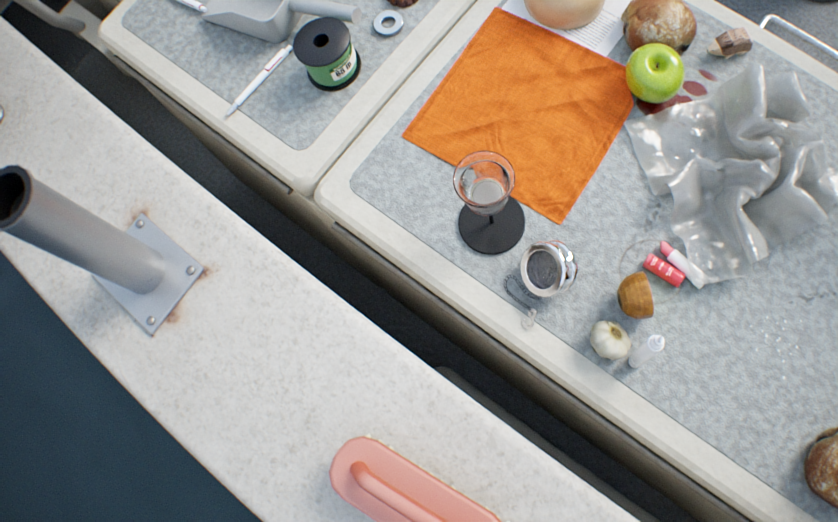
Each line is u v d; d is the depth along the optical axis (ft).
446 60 2.986
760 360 2.455
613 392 2.480
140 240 2.255
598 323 2.458
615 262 2.628
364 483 1.738
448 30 3.097
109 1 4.862
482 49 2.969
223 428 2.046
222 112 3.020
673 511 4.163
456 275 2.676
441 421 1.996
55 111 2.498
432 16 3.069
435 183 2.802
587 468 4.305
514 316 2.605
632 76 2.676
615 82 2.867
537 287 2.528
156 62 3.156
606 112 2.826
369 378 2.055
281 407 2.051
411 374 2.047
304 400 2.052
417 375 2.045
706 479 2.356
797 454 2.333
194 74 3.101
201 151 5.312
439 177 2.808
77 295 2.236
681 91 2.830
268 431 2.032
